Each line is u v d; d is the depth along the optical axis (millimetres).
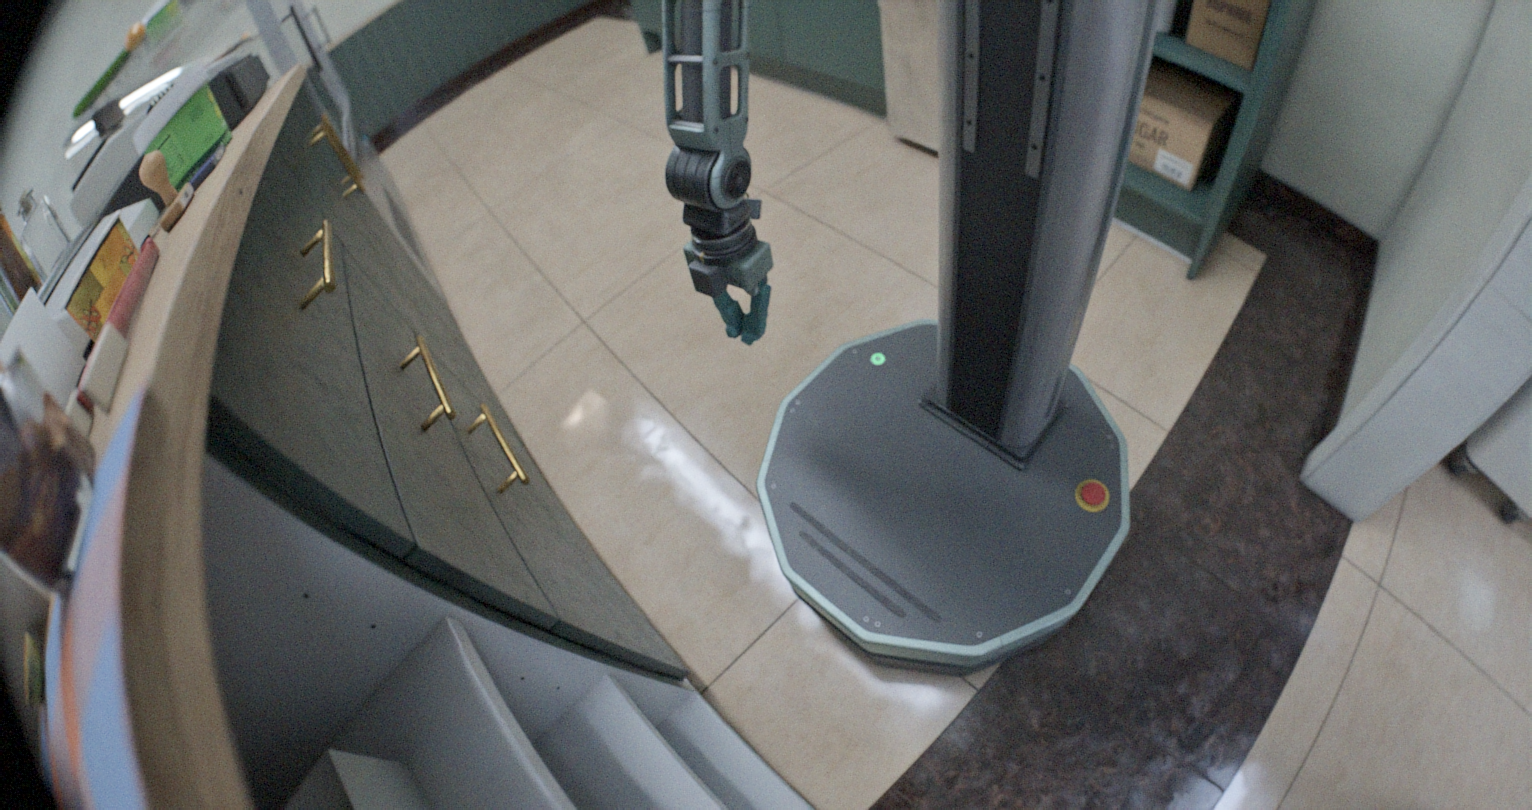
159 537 64
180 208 193
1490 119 572
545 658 441
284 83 450
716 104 434
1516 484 747
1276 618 843
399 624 287
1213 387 1123
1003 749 783
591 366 1257
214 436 160
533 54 2734
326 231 367
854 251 1402
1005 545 710
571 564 671
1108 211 471
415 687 288
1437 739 631
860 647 735
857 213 1486
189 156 250
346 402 321
